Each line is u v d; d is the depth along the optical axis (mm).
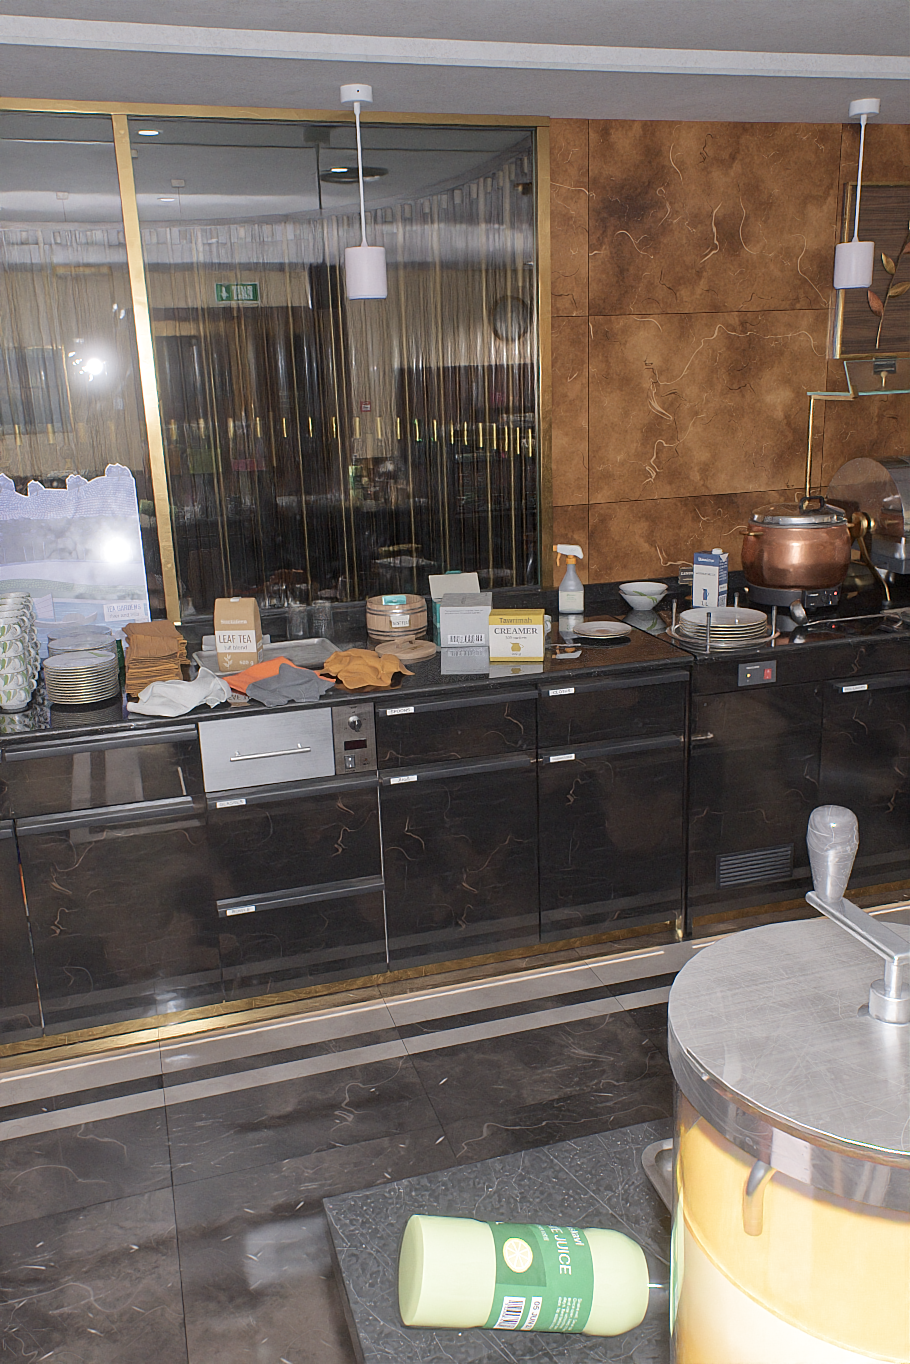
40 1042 3016
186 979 3038
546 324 3694
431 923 3212
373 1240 1089
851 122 3846
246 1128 2679
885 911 3602
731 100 3427
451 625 3387
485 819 3180
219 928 3029
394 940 3191
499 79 3059
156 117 3243
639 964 3333
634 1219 1104
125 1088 2845
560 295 3710
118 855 2900
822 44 2969
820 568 3656
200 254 6007
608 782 3266
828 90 3354
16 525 3377
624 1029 3016
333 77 2981
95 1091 2838
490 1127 2651
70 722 2795
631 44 2887
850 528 3887
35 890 2861
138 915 2955
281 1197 2455
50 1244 2354
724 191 3785
